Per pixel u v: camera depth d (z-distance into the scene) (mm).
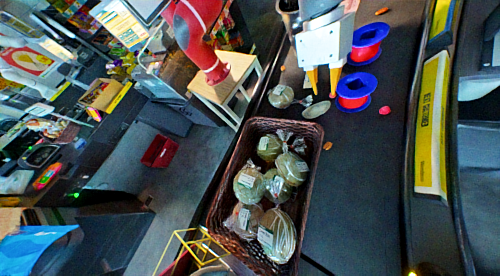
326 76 626
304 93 637
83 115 1719
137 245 1748
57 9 2177
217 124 1805
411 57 522
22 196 1428
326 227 424
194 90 1086
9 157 2152
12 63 4416
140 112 1686
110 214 1476
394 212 386
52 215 1226
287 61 762
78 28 2494
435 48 496
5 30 4336
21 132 2506
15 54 4432
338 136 507
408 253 340
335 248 401
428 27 532
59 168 1354
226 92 913
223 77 977
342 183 448
